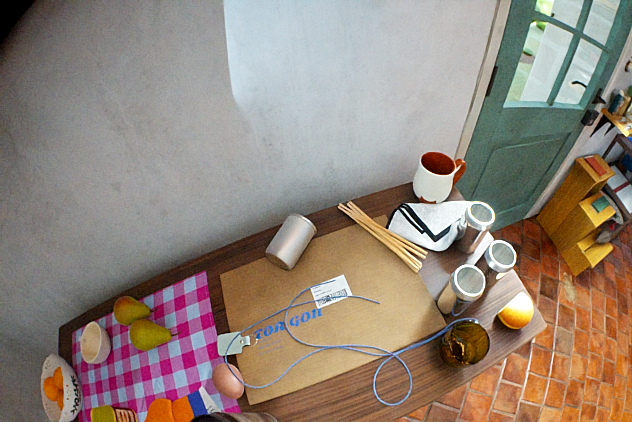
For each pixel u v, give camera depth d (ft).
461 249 1.903
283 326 1.657
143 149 1.204
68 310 1.712
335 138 1.899
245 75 1.197
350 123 1.830
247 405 1.413
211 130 1.387
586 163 3.731
